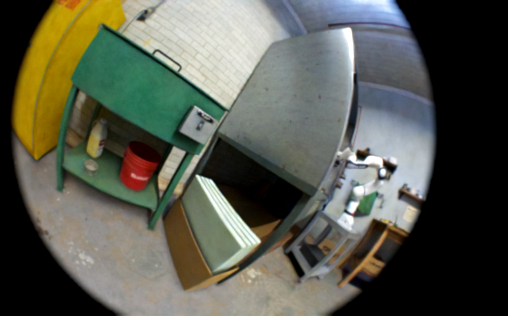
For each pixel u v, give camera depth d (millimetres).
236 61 1124
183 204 649
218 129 1158
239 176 1538
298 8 1179
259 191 1432
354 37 879
